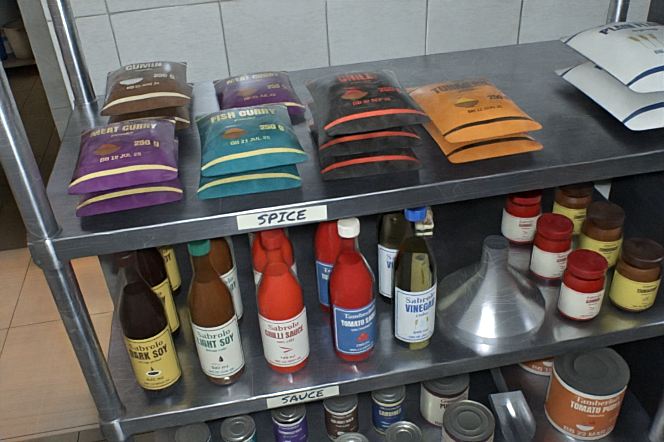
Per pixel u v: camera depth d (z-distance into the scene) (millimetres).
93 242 839
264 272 1010
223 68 1260
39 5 1137
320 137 912
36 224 811
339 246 1115
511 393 1463
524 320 1121
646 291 1131
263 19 1222
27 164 771
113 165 852
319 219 883
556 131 993
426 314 1073
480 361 1109
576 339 1125
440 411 1403
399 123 859
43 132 4289
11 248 3197
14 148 752
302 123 1065
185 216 854
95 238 836
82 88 1168
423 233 1375
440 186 890
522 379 1542
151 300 978
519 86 1140
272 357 1072
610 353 1397
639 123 951
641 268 1122
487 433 1287
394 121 860
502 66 1221
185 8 1184
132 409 1050
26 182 779
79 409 2333
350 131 850
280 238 964
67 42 1117
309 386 1070
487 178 898
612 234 1217
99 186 835
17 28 4893
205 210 864
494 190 911
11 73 5264
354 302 1028
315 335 1168
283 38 1249
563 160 920
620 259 1149
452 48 1324
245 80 1142
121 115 1058
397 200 890
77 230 841
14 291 2915
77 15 1156
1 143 746
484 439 1275
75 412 2322
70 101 1240
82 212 853
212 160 864
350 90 904
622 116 973
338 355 1113
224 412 1062
